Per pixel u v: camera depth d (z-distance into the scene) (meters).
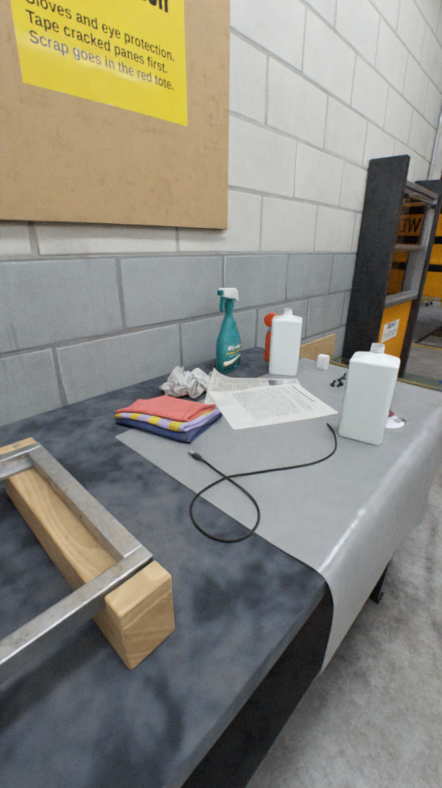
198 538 0.489
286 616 0.384
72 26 0.647
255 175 1.159
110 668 0.332
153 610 0.327
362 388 0.688
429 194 2.015
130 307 0.955
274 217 1.296
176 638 0.361
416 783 0.815
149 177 0.863
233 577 0.431
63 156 0.709
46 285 0.779
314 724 0.936
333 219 1.610
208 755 0.719
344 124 1.460
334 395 0.958
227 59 0.925
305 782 0.823
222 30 0.887
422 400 0.931
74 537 0.399
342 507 0.541
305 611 0.399
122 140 0.787
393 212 1.695
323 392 0.977
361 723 0.936
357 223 1.799
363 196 1.766
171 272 1.023
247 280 1.283
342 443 0.725
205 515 0.531
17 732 0.282
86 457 0.673
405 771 0.837
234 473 0.629
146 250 0.940
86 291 0.852
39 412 0.849
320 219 1.528
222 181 1.038
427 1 1.705
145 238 0.927
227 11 0.880
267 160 1.181
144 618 0.320
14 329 0.755
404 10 1.564
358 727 0.927
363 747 0.886
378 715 0.952
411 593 1.311
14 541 0.477
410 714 0.952
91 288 0.859
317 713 0.960
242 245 1.211
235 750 0.728
